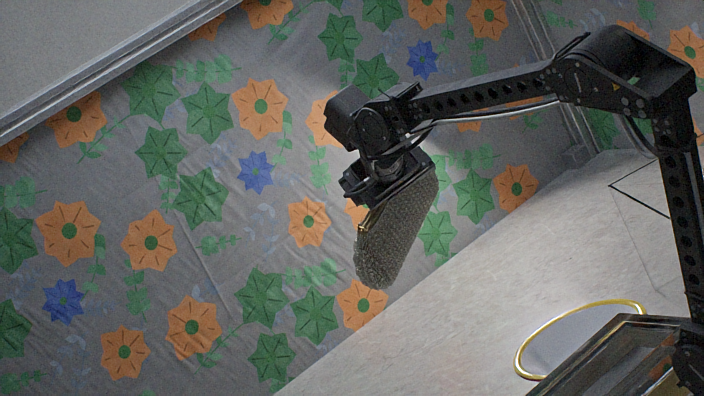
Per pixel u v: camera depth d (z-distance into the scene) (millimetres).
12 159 2605
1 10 2781
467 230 3117
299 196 2906
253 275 2853
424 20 3061
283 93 2888
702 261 1791
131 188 2722
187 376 2780
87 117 2678
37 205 2629
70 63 2852
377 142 2091
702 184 1785
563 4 3112
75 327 2666
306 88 2915
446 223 3089
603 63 1738
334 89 2948
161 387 2753
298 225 2905
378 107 2067
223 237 2820
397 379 2687
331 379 2818
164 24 2713
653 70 1749
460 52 3108
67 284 2658
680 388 2091
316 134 2926
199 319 2793
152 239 2744
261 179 2862
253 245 2853
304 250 2912
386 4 3012
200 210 2795
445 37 3088
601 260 2751
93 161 2684
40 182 2632
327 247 2939
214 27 2811
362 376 2767
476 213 3129
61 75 2843
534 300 2726
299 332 2906
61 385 2652
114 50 2664
